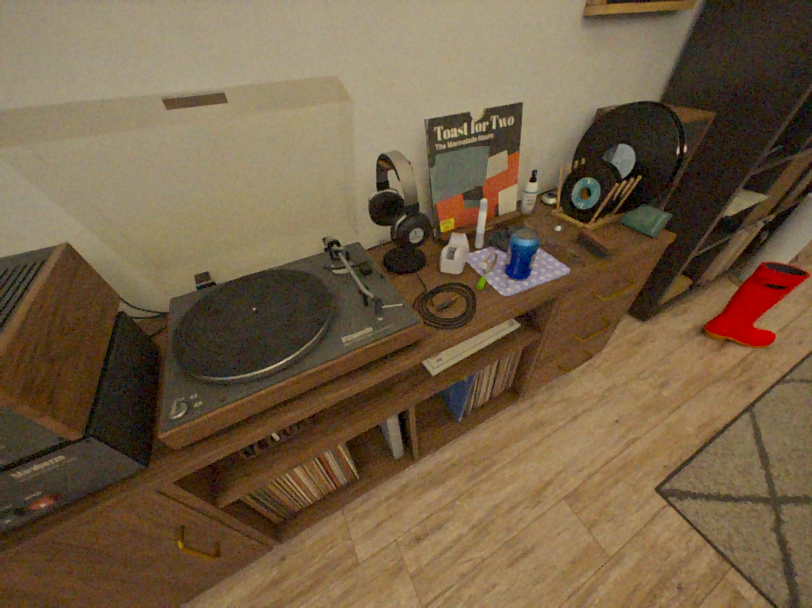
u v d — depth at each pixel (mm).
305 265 742
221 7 537
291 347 523
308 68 642
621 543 946
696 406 1257
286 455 654
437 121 754
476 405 1091
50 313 404
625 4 859
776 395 1273
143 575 602
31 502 403
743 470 1075
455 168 837
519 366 1035
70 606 547
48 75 493
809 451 1113
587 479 1077
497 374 1003
